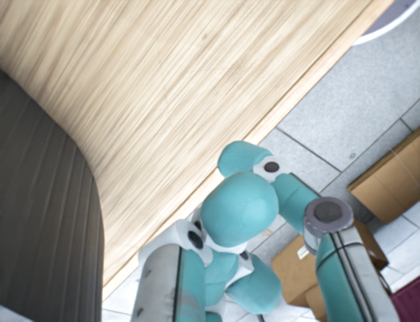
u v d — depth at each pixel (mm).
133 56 170
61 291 125
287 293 1480
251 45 179
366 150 1317
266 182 93
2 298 98
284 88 199
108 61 169
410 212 1657
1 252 107
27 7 145
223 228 92
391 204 1500
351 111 1185
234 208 88
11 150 137
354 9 177
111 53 167
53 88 171
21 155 142
